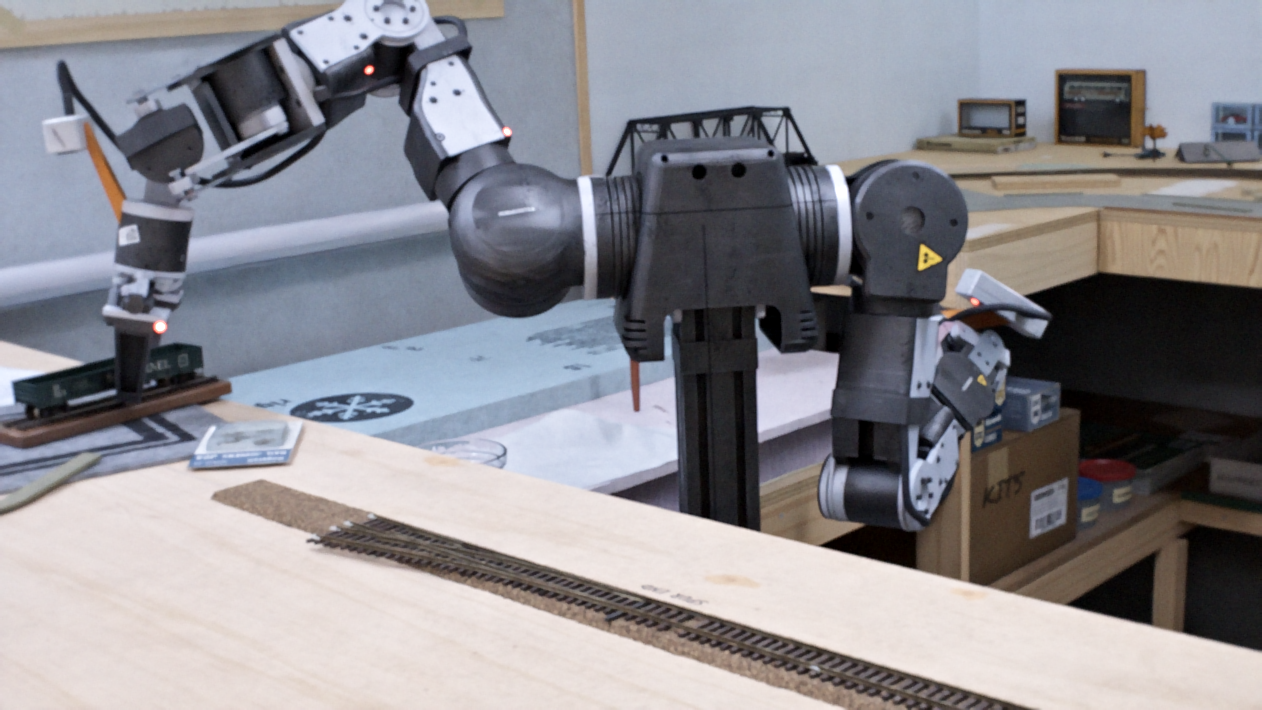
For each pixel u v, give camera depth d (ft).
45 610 2.814
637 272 4.092
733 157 4.039
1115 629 2.542
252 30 6.694
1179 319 10.160
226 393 4.317
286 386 6.439
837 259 4.170
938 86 10.399
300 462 3.704
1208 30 9.576
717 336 4.233
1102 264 7.346
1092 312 10.584
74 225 6.248
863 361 4.245
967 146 9.965
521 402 6.154
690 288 4.097
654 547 3.035
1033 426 7.357
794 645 2.487
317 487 3.503
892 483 4.233
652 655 2.533
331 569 2.982
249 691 2.449
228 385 4.319
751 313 4.228
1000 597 2.705
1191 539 10.388
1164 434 9.561
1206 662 2.396
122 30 6.265
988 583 7.269
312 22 4.240
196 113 6.577
